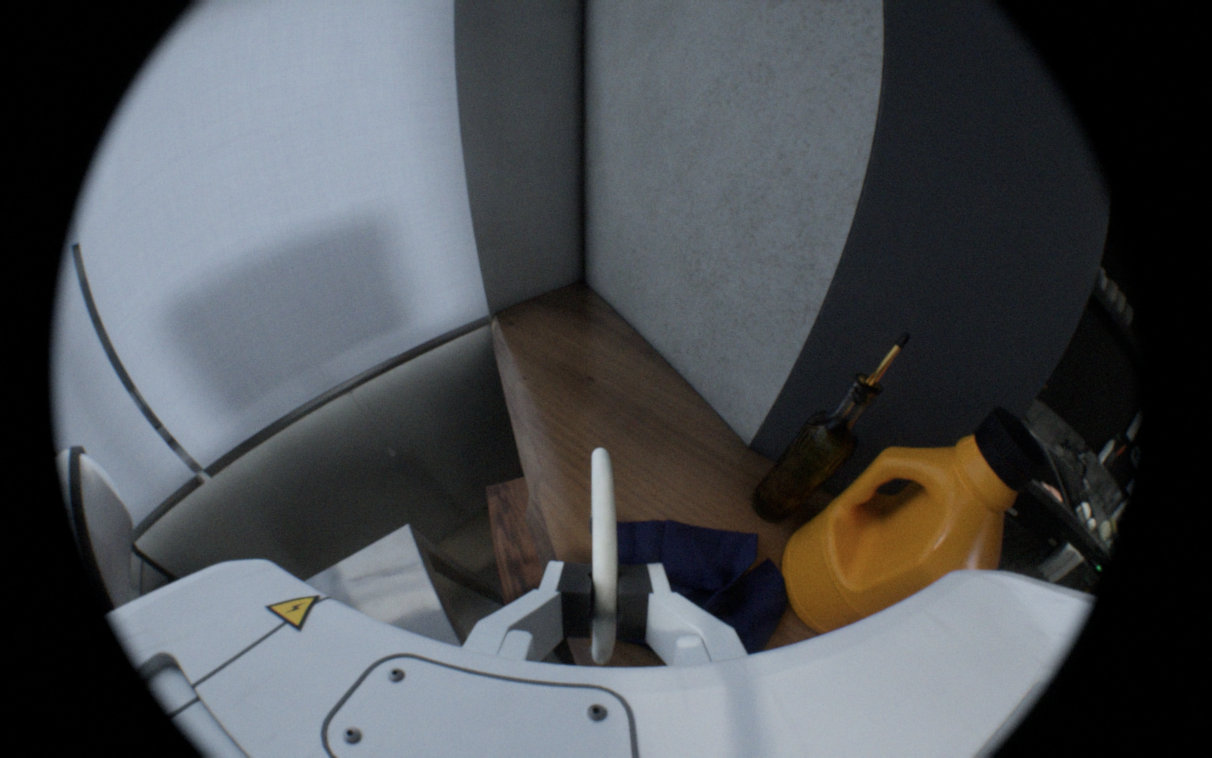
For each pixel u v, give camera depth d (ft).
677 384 1.916
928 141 0.378
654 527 1.107
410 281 1.861
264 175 0.791
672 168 1.504
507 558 1.618
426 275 1.939
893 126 0.439
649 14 1.057
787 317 1.088
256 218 0.866
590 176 2.656
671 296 1.909
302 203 1.056
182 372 0.706
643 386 1.898
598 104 2.051
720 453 1.441
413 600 0.857
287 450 1.620
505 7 1.249
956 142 0.304
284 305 1.210
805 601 0.715
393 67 0.990
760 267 1.157
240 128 0.525
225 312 0.894
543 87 1.958
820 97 0.595
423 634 0.756
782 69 0.655
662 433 1.565
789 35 0.537
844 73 0.467
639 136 1.690
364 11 0.603
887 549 0.513
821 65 0.517
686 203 1.497
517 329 2.538
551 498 1.243
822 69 0.524
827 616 0.618
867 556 0.587
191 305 0.684
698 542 1.043
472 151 1.884
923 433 0.750
